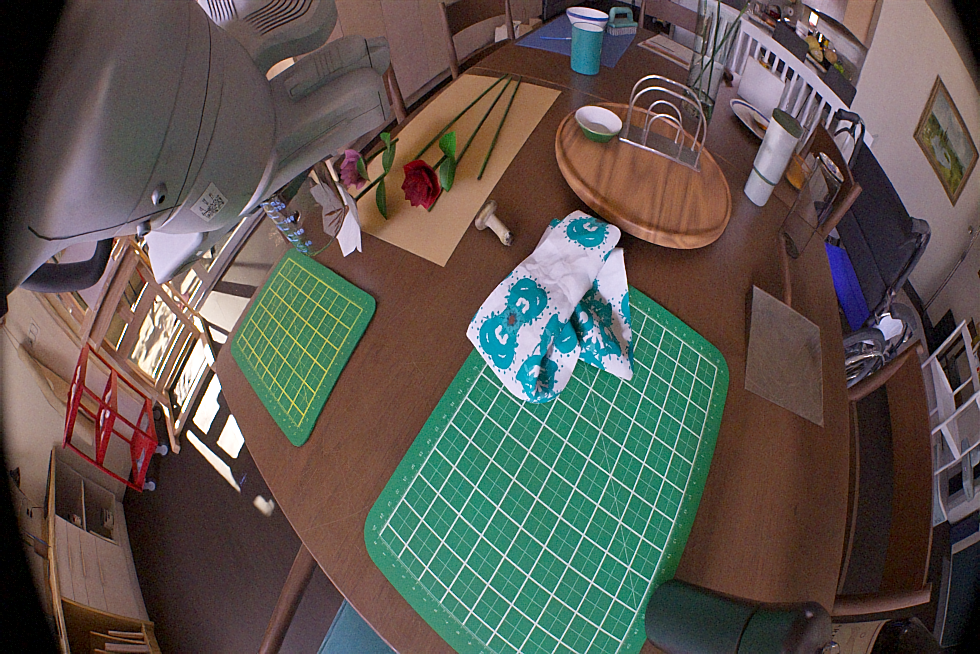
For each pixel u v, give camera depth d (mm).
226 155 69
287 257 397
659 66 688
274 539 844
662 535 227
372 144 1910
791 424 254
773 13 2451
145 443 819
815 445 236
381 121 182
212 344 1252
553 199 413
